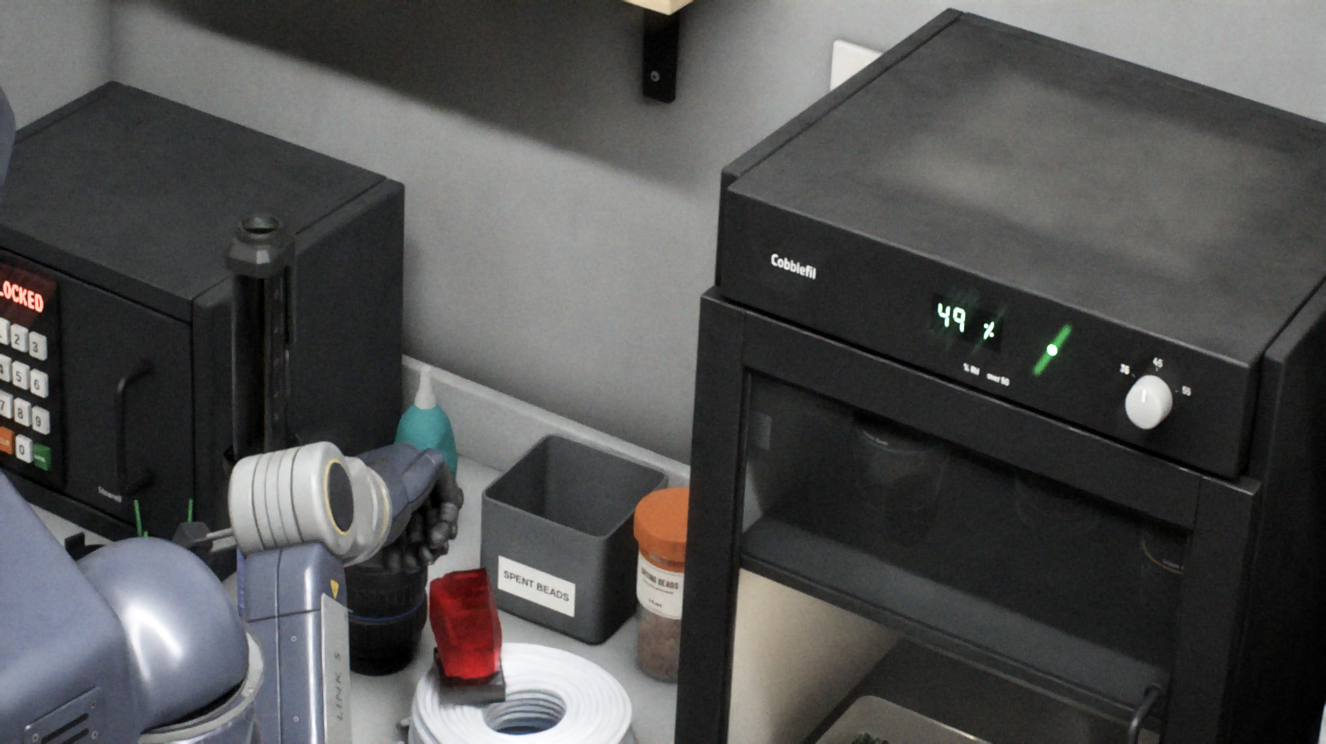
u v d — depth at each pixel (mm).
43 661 1438
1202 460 1812
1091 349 1829
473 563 2526
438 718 2234
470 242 2628
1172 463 1826
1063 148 2019
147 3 2742
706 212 2482
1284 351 1792
